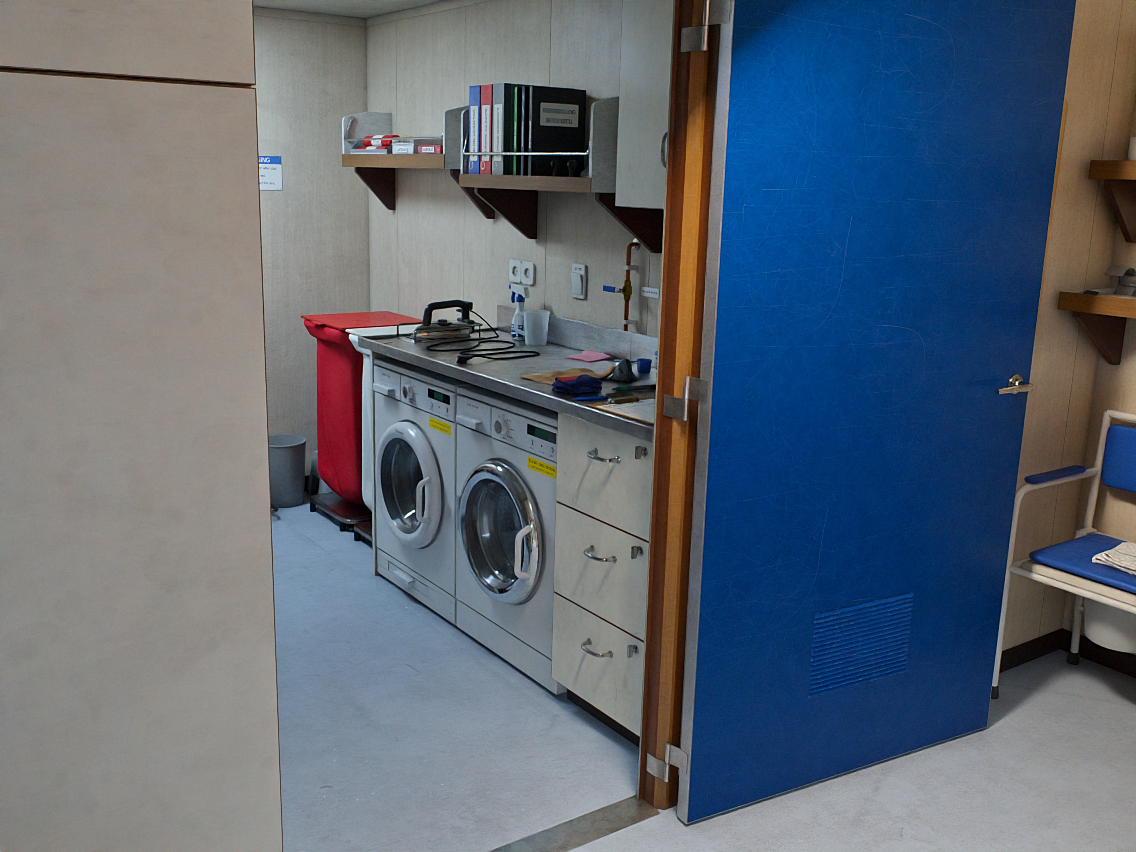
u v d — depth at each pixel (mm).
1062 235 3243
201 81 1256
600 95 3677
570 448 3008
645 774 2728
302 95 4915
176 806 1412
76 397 1242
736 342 2405
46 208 1186
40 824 1315
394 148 4478
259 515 1399
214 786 1438
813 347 2519
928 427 2765
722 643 2572
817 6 2324
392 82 4875
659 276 3530
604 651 2981
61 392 1232
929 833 2642
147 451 1301
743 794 2713
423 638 3666
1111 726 3192
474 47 4288
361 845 2535
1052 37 2692
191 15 1233
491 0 4154
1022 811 2745
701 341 2468
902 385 2688
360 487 4716
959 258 2693
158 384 1293
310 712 3148
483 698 3259
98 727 1332
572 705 3231
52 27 1155
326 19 4904
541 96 3536
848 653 2794
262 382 1366
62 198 1193
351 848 2523
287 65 4850
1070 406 3458
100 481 1276
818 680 2758
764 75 2293
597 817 2666
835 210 2466
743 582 2564
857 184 2482
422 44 4619
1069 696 3373
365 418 4508
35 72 1172
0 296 1177
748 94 2284
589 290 3846
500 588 3374
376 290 5235
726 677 2601
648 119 3036
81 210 1207
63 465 1249
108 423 1268
